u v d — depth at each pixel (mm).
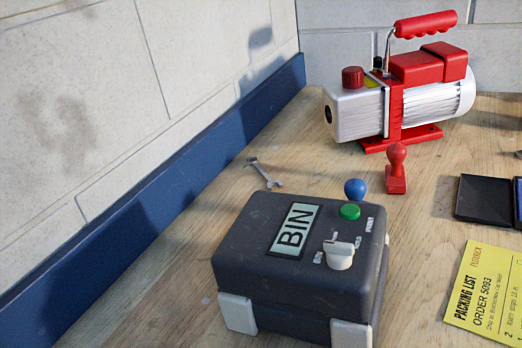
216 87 729
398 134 713
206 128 705
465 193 585
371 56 969
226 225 606
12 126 408
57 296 458
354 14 932
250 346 425
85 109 484
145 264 558
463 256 486
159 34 579
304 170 707
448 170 645
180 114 652
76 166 483
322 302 363
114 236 525
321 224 412
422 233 532
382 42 938
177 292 505
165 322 468
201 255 557
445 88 685
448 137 732
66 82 456
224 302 415
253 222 431
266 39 875
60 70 447
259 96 836
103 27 491
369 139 735
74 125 473
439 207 572
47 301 447
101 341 458
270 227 420
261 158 765
